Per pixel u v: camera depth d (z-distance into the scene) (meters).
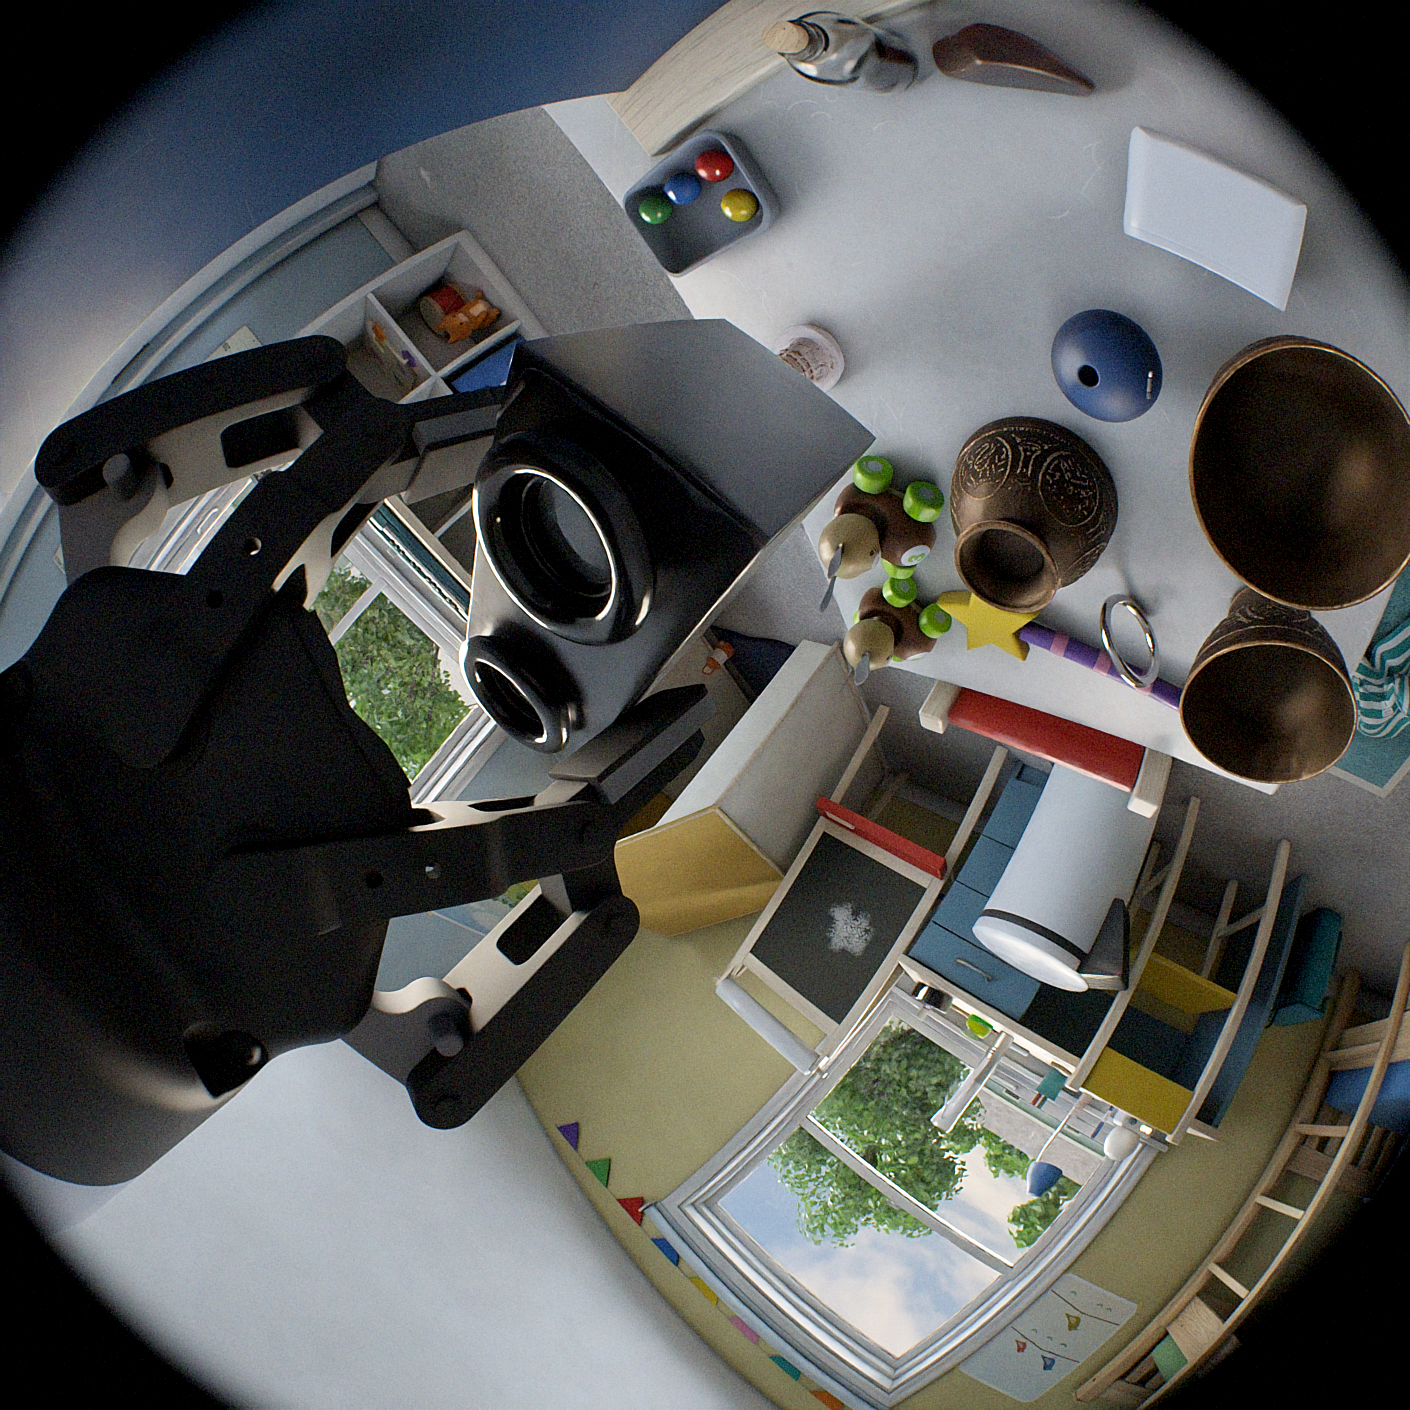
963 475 0.244
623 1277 0.992
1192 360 0.107
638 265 0.747
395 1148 1.031
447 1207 0.926
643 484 0.065
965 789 1.682
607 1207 1.329
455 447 0.072
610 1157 1.500
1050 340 0.162
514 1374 0.371
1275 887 0.521
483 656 0.115
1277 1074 0.428
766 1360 0.624
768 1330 0.715
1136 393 0.126
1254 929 0.677
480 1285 0.670
